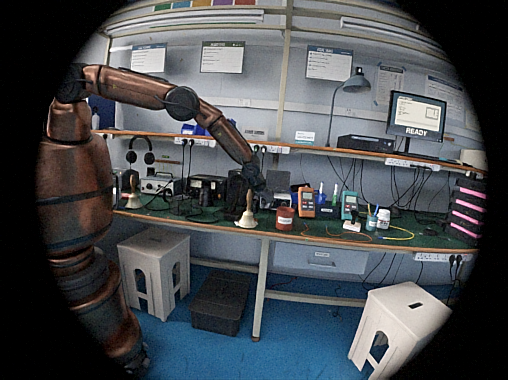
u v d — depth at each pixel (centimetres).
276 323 117.5
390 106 123.0
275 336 107.9
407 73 132.3
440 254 77.9
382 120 139.0
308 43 135.9
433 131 122.7
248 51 140.8
